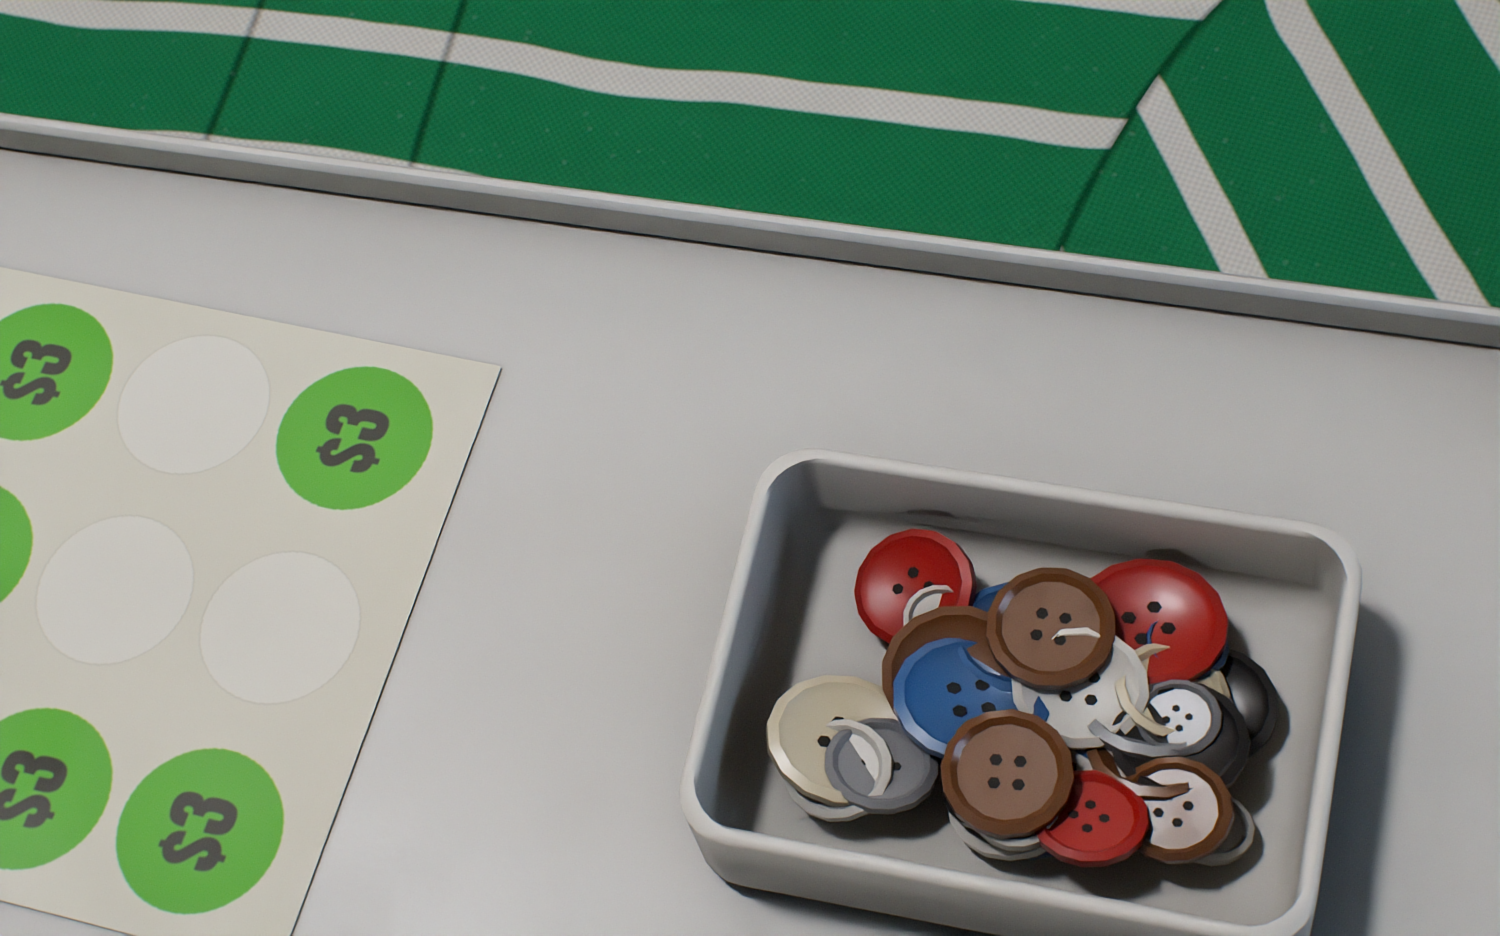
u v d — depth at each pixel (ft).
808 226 1.316
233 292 1.378
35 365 1.372
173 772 1.254
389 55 2.417
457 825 1.223
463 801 1.228
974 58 2.328
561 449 1.307
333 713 1.256
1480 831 1.155
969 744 1.151
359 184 1.380
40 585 1.311
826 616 1.235
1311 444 1.251
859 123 2.314
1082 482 1.259
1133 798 1.137
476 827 1.221
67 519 1.326
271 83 2.421
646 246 1.355
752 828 1.191
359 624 1.276
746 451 1.292
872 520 1.243
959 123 2.299
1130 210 2.234
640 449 1.301
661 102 2.354
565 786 1.224
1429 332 1.260
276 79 2.423
